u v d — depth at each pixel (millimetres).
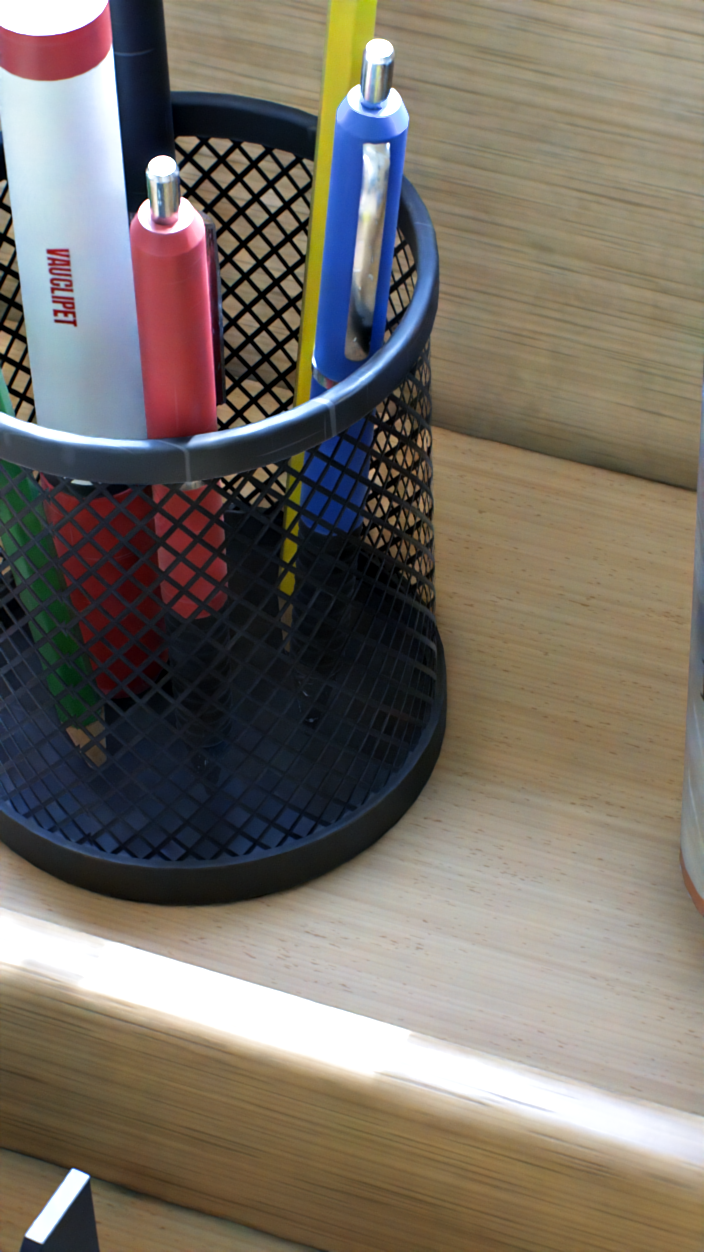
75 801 574
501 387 655
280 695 612
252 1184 529
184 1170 534
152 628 542
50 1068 529
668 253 619
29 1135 544
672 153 604
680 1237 498
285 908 584
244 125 572
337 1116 509
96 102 527
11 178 539
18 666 619
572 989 571
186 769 563
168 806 570
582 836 593
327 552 567
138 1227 542
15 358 678
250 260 658
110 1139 536
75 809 596
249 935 580
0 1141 548
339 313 530
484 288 641
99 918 584
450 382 659
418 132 622
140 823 594
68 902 586
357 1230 527
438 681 604
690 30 586
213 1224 542
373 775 599
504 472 653
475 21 601
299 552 538
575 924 580
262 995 515
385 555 554
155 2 546
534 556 638
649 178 610
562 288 634
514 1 595
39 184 535
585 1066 560
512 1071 504
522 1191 505
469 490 650
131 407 569
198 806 570
